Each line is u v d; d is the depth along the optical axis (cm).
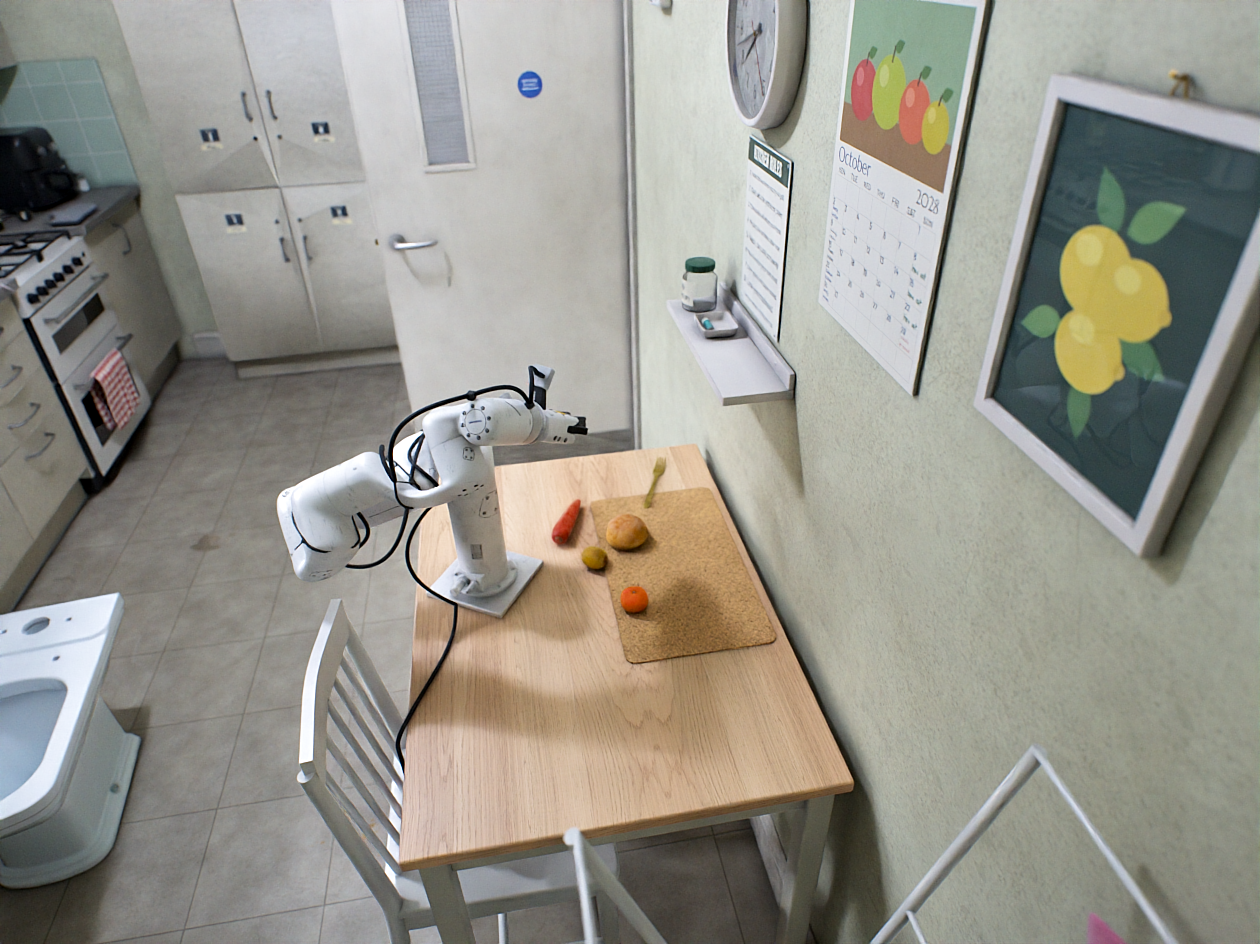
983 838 89.9
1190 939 60.7
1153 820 63.3
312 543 127.2
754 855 188.3
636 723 130.8
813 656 140.4
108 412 320.0
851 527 117.1
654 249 239.6
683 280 160.1
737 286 159.5
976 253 78.3
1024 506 75.5
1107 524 62.2
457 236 264.2
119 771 207.1
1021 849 82.5
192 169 344.3
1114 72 58.3
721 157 159.8
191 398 387.7
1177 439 54.5
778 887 176.0
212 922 177.7
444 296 274.5
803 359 128.3
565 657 143.2
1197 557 56.2
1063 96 61.3
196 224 356.6
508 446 311.3
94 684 188.6
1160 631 60.4
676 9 180.6
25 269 289.3
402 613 259.5
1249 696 53.2
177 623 257.8
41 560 284.1
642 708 133.3
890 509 103.7
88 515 308.7
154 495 319.1
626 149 258.7
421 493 124.9
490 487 144.6
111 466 332.3
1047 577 73.3
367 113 239.6
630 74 239.4
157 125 332.9
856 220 102.0
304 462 336.9
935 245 84.3
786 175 124.5
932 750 99.8
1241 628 53.2
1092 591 67.5
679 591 156.3
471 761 125.4
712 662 141.4
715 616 150.4
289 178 353.3
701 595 155.2
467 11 229.8
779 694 135.1
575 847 60.3
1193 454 54.3
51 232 315.6
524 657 143.4
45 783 163.7
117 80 351.7
